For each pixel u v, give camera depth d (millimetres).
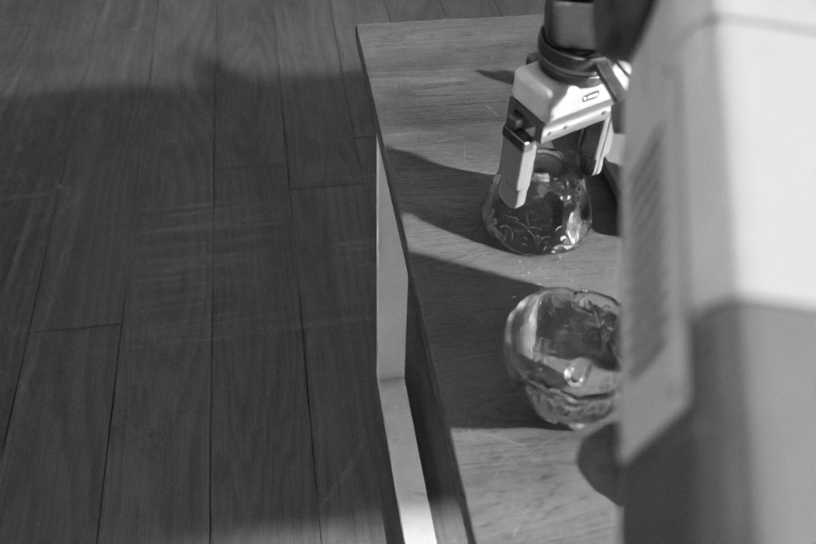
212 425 1517
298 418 1535
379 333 1469
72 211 1922
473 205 847
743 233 207
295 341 1667
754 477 177
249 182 2020
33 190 1971
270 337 1672
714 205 213
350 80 2361
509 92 1000
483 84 1011
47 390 1560
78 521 1374
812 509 174
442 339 718
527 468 629
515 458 635
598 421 662
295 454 1480
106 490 1417
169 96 2273
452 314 739
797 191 215
